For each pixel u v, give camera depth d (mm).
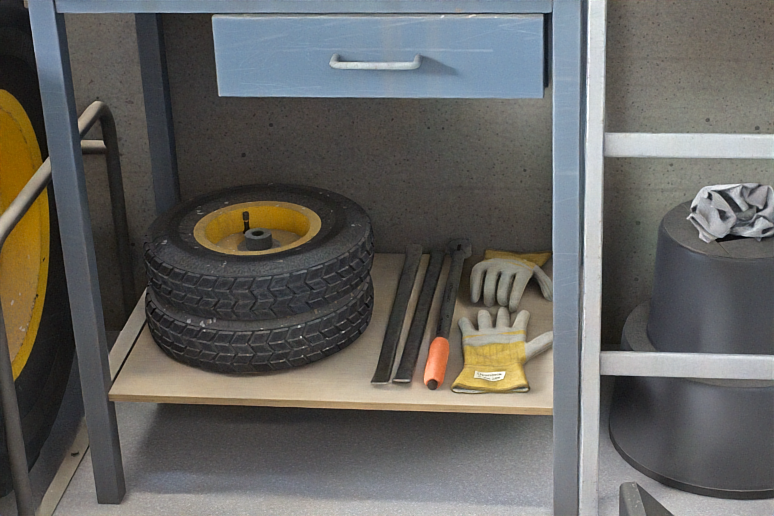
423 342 2887
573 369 2634
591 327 2176
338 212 2918
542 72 2428
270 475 2923
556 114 2455
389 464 2938
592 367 2182
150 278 2842
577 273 2561
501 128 3122
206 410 3127
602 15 2127
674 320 2795
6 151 2911
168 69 3157
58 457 3004
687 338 2783
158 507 2850
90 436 2807
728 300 2721
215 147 3214
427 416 3075
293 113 3163
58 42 2508
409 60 2446
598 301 2170
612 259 3208
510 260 3018
